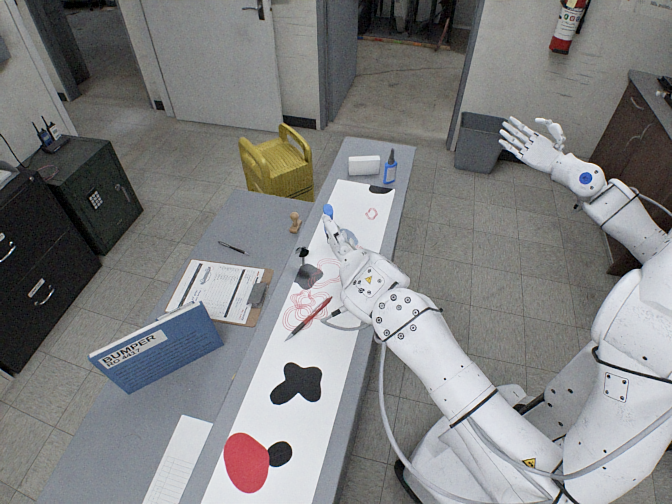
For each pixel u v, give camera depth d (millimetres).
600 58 2244
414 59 4356
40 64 1947
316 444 618
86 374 1758
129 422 935
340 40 3027
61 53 3403
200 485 570
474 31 2356
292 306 800
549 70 2400
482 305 2072
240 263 1301
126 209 2378
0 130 1824
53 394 1680
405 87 3836
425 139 3175
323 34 2679
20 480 1410
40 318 1828
